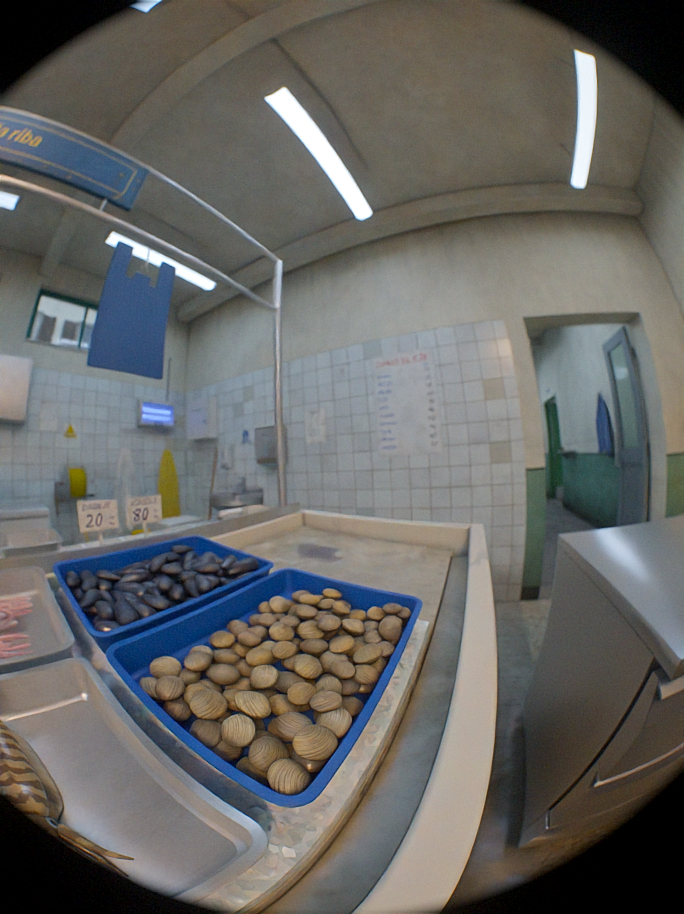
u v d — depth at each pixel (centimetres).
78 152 31.8
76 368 210.6
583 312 145.5
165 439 306.9
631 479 161.3
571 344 310.1
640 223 99.0
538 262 159.6
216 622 35.9
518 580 165.1
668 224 63.8
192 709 17.4
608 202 102.9
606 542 54.0
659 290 104.6
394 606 39.3
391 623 33.8
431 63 53.2
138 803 5.9
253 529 90.5
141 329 68.0
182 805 7.6
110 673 21.0
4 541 35.4
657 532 45.4
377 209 197.9
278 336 128.6
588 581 45.8
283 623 35.3
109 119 59.8
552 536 280.1
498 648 118.2
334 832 8.6
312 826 8.5
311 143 107.2
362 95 86.3
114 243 153.6
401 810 11.3
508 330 175.1
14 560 28.5
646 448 138.9
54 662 14.7
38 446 174.1
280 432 125.8
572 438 358.4
